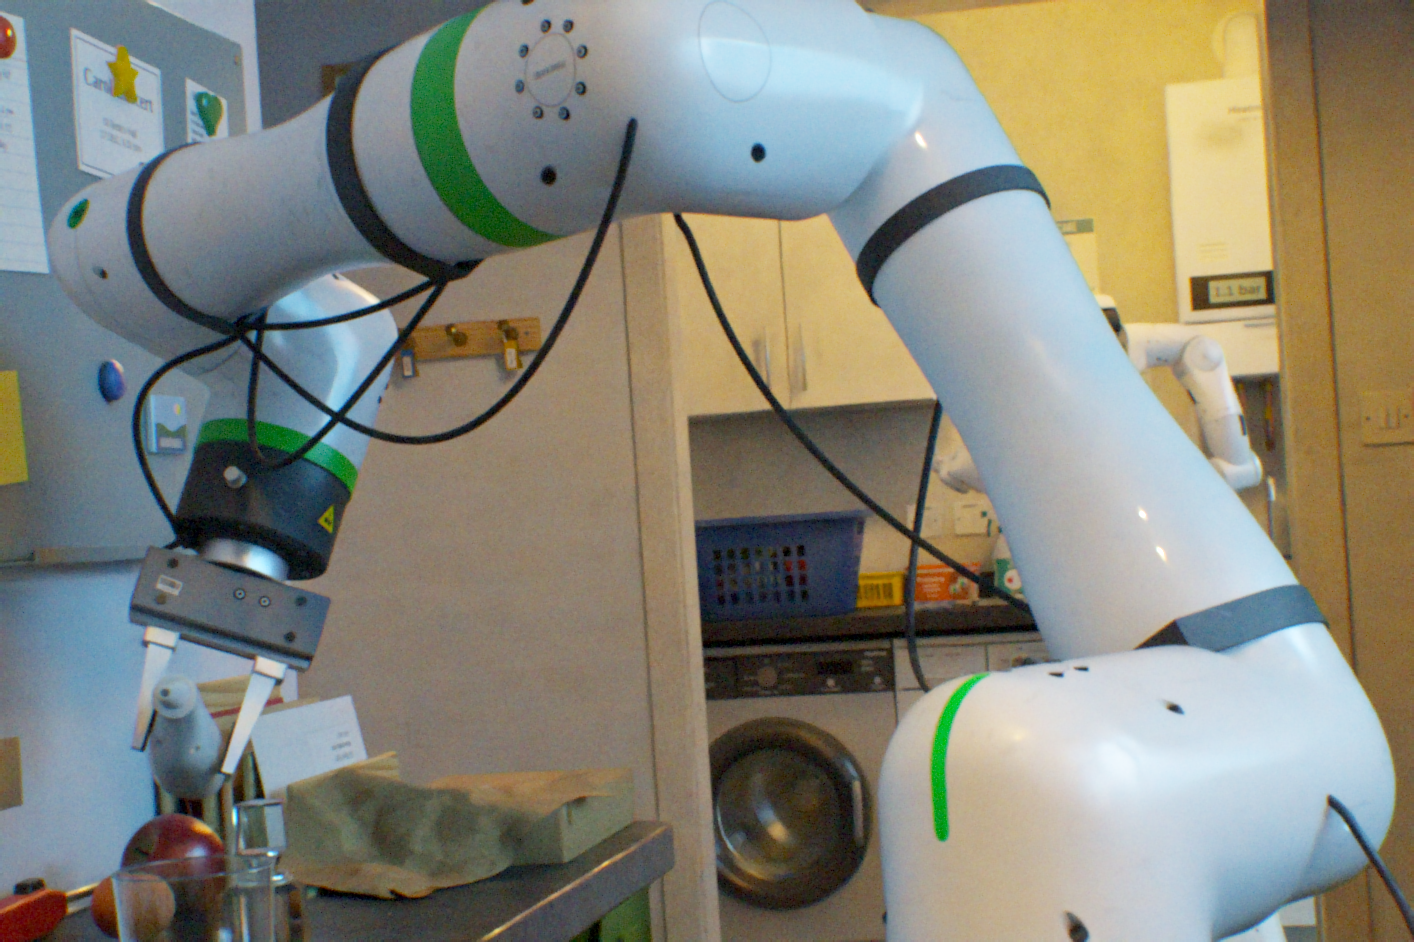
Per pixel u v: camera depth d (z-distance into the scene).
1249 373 5.604
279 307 1.438
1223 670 1.041
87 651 1.702
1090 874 0.928
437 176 1.165
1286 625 1.097
